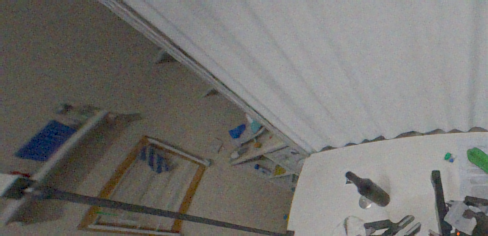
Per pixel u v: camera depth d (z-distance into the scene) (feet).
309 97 1.249
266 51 0.609
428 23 0.891
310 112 1.406
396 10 0.737
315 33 0.705
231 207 1.979
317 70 1.007
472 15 0.824
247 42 0.456
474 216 0.692
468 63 1.243
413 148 2.113
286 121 1.397
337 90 1.283
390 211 1.797
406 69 1.267
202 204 1.271
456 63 1.278
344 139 2.077
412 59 1.180
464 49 1.115
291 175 4.123
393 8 0.718
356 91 1.393
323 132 1.766
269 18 0.420
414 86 1.472
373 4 0.667
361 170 1.996
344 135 2.000
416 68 1.282
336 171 1.996
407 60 1.177
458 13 0.826
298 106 1.257
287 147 2.256
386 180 1.940
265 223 3.027
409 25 0.879
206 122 1.236
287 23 0.523
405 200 1.847
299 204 1.799
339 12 0.618
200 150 1.199
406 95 1.589
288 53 0.711
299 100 1.199
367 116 1.808
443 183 1.927
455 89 1.583
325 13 0.577
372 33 0.889
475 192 1.887
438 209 1.161
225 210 1.810
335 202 1.824
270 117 1.253
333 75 1.118
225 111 1.624
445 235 1.007
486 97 1.729
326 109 1.457
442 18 0.856
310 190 1.884
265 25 0.436
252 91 0.830
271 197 3.345
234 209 2.059
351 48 0.916
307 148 2.057
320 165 2.041
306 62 0.888
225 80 0.581
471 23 0.886
